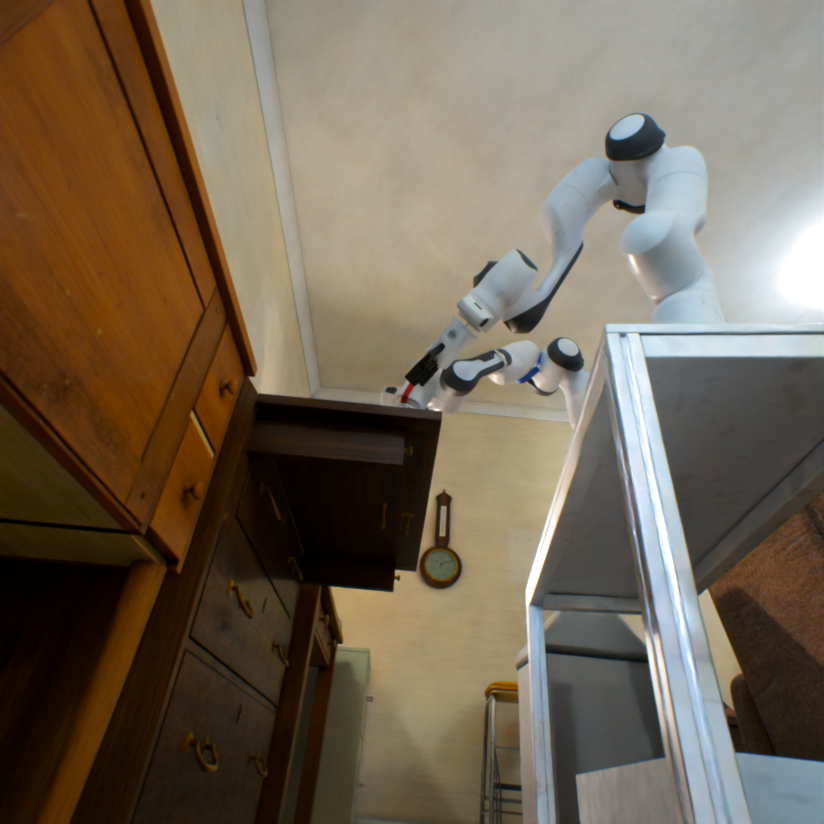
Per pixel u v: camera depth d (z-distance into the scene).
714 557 1.148
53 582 0.750
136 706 0.669
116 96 0.472
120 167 0.486
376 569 1.532
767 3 1.857
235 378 0.838
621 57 2.006
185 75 1.535
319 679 2.229
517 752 2.646
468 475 3.525
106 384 0.493
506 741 2.670
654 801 0.676
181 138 0.569
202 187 0.625
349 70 2.113
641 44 1.969
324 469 1.125
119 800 0.616
